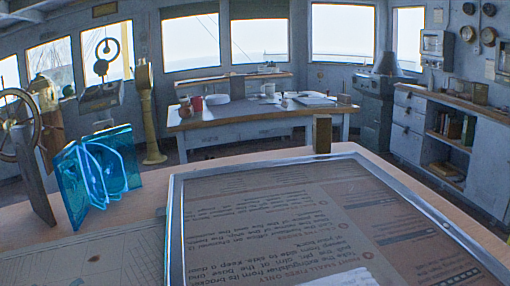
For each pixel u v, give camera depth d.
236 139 3.844
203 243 0.393
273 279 0.336
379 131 3.539
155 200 0.517
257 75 3.520
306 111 1.819
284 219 0.442
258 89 3.615
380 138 3.575
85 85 3.295
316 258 0.361
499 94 2.262
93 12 2.817
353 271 0.345
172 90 3.815
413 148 3.054
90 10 2.792
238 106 1.942
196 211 0.464
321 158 0.635
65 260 0.358
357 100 4.047
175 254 0.361
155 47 3.442
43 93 2.644
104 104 2.536
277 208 0.470
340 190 0.521
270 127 1.854
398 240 0.395
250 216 0.450
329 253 0.374
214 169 0.587
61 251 0.376
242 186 0.537
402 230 0.415
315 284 0.328
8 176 3.317
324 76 3.959
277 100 2.103
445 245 0.376
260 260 0.364
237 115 1.696
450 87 2.845
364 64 3.742
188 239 0.400
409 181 0.572
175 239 0.388
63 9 2.605
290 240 0.399
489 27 2.059
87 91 2.538
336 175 0.575
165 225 0.440
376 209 0.465
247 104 1.992
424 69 3.125
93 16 2.848
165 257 0.351
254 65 3.883
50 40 2.741
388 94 3.227
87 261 0.360
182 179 0.560
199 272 0.344
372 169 0.588
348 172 0.588
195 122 1.624
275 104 1.965
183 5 3.177
